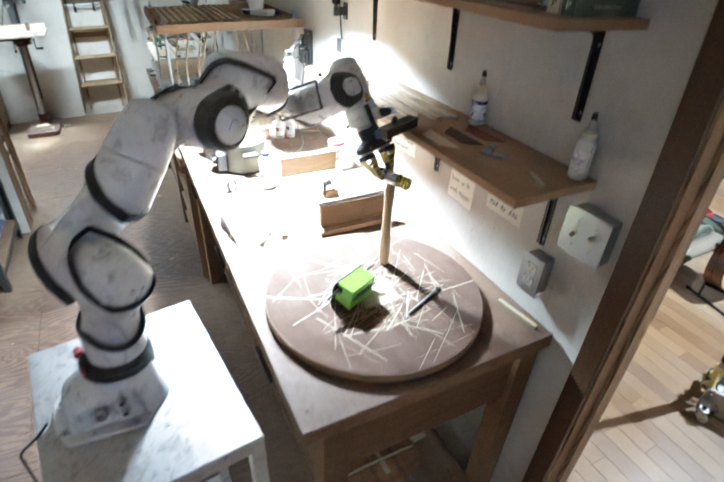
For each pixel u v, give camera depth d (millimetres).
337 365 1064
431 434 1742
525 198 917
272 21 2235
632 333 1051
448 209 1539
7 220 2987
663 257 930
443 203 1557
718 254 2614
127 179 740
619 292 991
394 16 1577
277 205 1730
